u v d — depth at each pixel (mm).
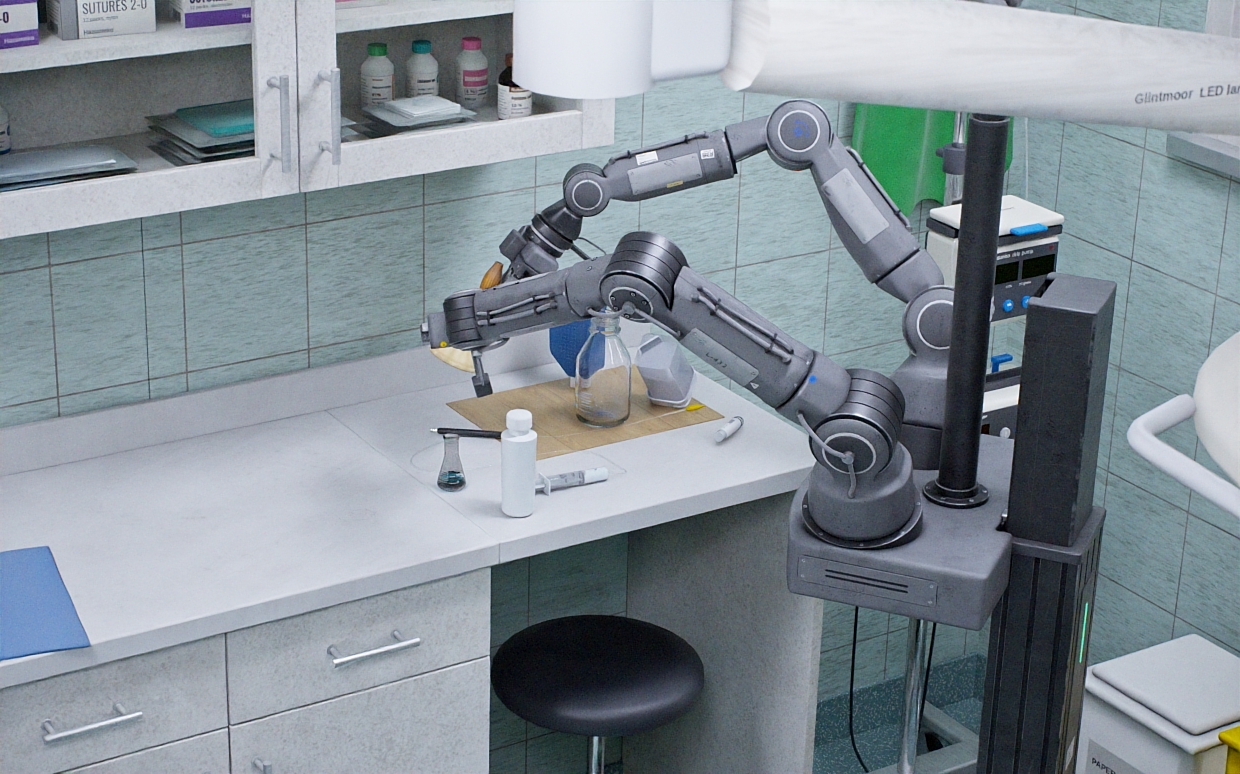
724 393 3858
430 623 3340
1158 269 4161
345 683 3295
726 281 4117
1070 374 3123
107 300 3500
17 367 3458
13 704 3026
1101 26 1302
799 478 3600
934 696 4746
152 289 3534
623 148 3908
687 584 4053
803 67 1213
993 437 3508
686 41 1185
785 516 3769
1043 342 3122
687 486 3522
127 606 3127
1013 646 3271
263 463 3556
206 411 3634
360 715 3327
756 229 4115
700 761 4122
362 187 3668
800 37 1205
